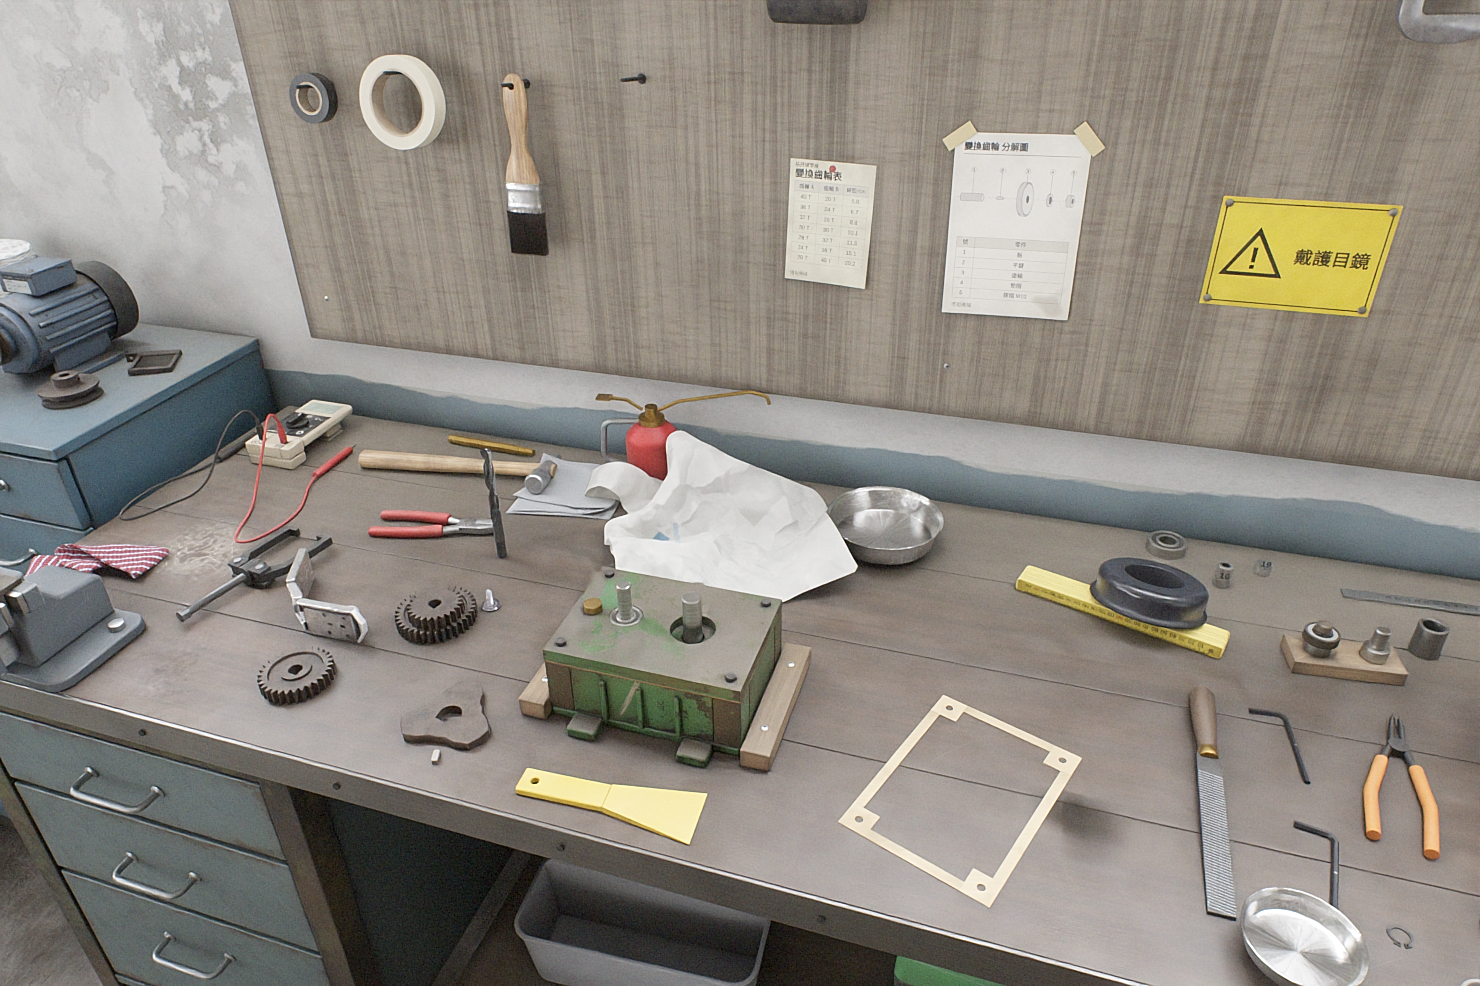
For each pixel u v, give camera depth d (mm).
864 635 1151
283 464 1518
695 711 982
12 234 1746
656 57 1203
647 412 1403
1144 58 1040
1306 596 1192
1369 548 1247
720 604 1065
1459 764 963
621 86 1234
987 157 1136
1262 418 1181
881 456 1407
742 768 982
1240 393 1175
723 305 1336
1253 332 1137
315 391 1697
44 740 1185
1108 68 1055
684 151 1249
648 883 919
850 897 854
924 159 1161
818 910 859
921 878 869
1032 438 1321
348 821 1201
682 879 899
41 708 1125
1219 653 1096
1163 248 1124
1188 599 1103
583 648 1009
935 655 1118
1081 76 1067
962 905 845
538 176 1291
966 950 823
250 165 1511
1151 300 1156
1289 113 1022
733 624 1036
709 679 965
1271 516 1268
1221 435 1206
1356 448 1163
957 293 1220
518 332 1464
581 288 1393
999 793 947
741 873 878
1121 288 1160
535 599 1226
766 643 1028
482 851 1546
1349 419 1149
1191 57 1026
